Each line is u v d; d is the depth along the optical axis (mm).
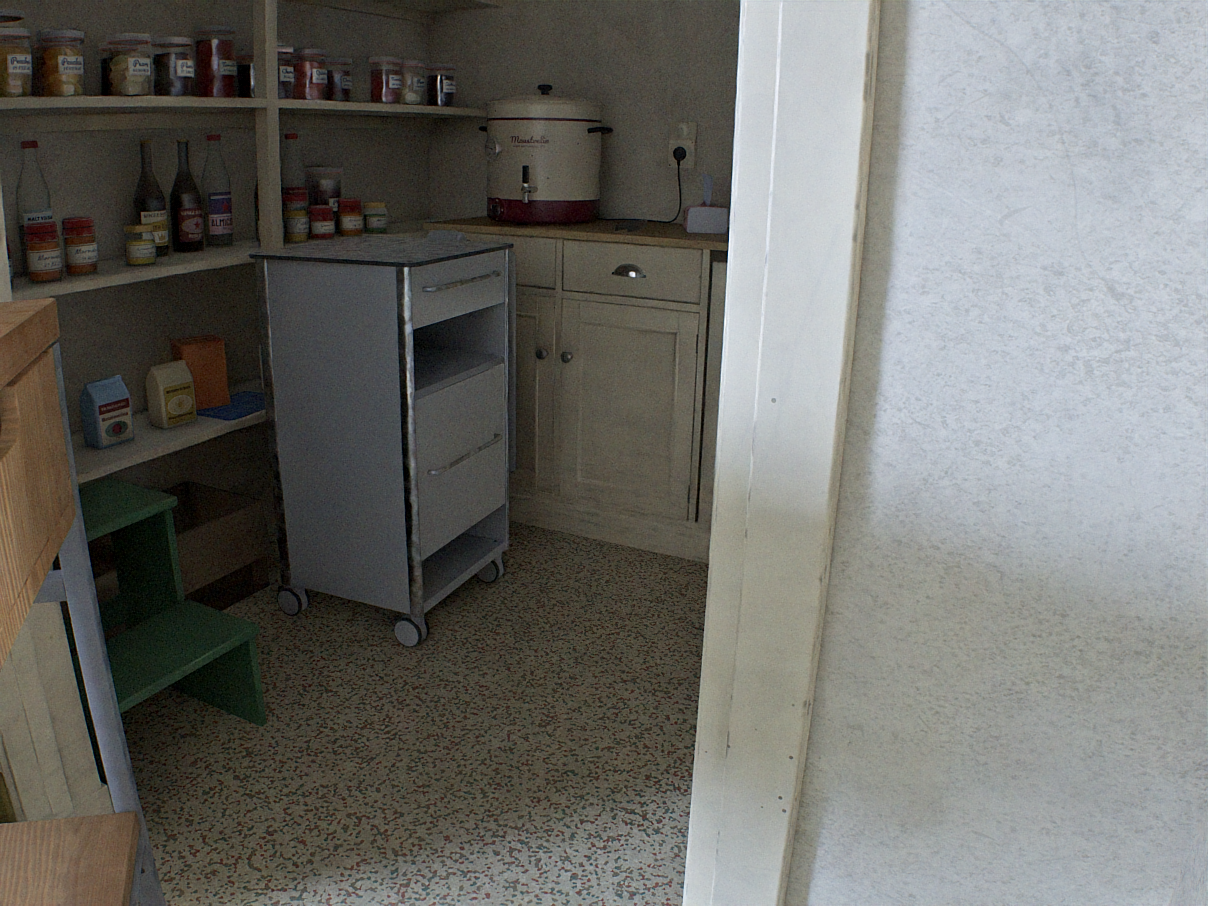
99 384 2030
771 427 565
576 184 2665
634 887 1463
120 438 2076
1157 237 459
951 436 537
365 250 2058
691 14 2727
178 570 1829
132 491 1800
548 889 1452
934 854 615
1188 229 451
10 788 1218
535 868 1497
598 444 2717
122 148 2144
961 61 477
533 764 1766
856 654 600
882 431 554
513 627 2275
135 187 2203
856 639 598
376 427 2011
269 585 2429
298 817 1582
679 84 2806
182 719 1836
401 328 1909
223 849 1488
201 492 2449
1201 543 489
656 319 2527
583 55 2910
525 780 1718
